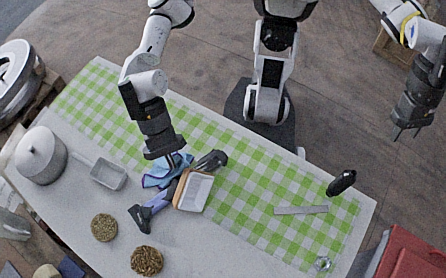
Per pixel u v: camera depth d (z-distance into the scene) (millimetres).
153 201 785
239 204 818
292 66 1015
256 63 1032
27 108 1810
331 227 777
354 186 1646
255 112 1166
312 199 817
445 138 1777
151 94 614
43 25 2515
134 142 911
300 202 814
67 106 989
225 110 1697
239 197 827
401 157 1719
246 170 862
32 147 778
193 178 770
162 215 809
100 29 2351
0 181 1437
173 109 962
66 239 773
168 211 814
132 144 909
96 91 1012
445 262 602
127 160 885
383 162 1708
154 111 645
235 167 867
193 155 887
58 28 2443
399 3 509
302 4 742
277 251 755
